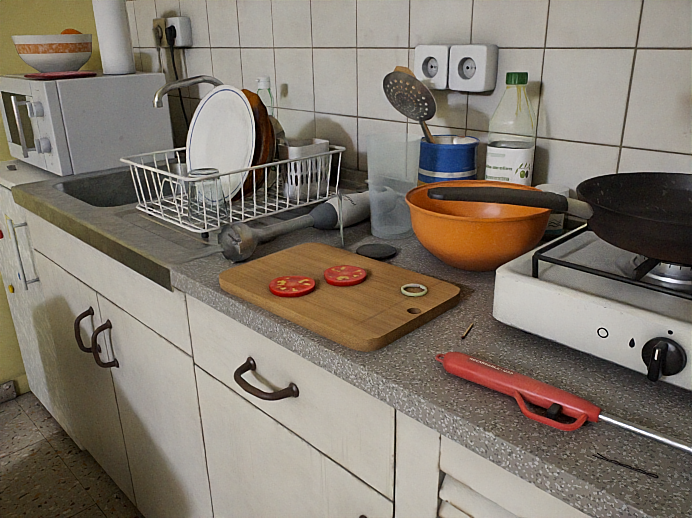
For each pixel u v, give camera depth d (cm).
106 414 145.0
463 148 102.3
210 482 107.9
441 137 111.7
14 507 162.6
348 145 142.1
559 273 69.2
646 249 60.9
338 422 72.6
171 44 178.1
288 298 76.1
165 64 194.2
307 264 87.2
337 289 78.5
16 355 209.8
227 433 96.9
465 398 57.3
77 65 174.7
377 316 70.8
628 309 57.4
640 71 91.2
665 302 61.3
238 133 115.3
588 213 64.5
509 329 70.3
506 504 55.9
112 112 161.1
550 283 63.5
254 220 115.5
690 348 53.8
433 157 104.0
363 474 71.7
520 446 50.6
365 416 68.3
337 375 66.7
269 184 131.6
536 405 56.0
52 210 126.3
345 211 105.1
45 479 172.7
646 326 56.2
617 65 93.3
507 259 83.2
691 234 56.7
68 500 164.6
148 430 125.3
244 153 113.8
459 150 102.5
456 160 103.0
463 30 111.4
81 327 140.7
